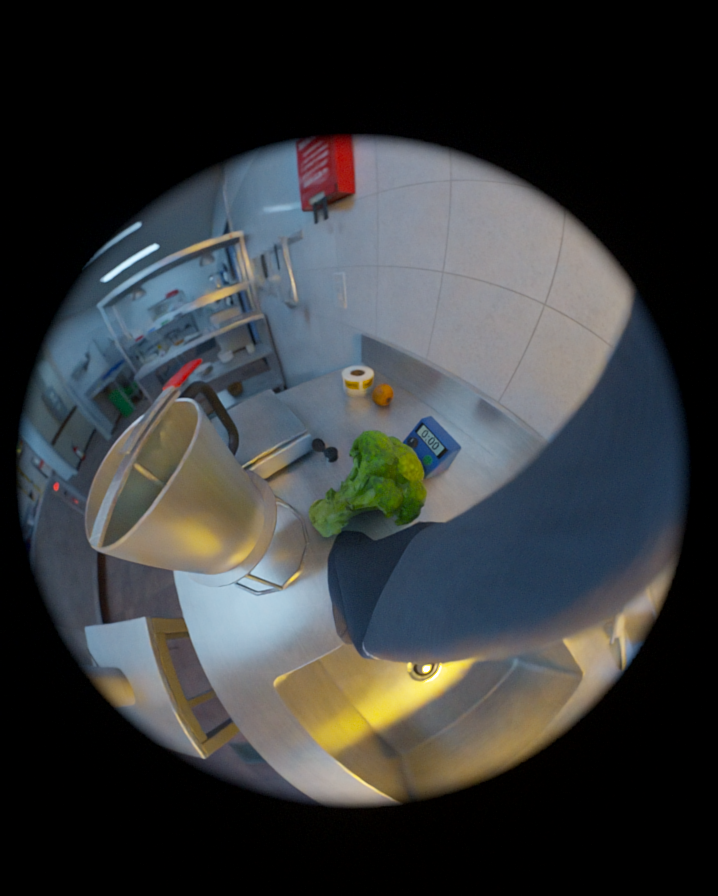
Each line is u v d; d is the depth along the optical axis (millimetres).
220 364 1586
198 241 1836
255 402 402
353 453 270
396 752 170
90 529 61
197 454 94
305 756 93
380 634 99
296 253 532
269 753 88
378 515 308
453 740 152
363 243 315
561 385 194
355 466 279
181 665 638
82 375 1281
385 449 204
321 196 217
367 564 247
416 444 339
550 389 214
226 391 1919
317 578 257
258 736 108
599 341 106
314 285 588
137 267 1223
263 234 598
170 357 1073
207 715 452
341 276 449
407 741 194
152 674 122
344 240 344
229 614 223
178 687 141
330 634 213
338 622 213
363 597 225
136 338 795
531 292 153
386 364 512
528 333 198
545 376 211
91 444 2159
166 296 2766
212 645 192
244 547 155
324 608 233
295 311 853
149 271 512
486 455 366
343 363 750
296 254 536
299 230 414
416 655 59
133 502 122
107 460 96
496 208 83
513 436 301
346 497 253
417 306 341
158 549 79
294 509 320
